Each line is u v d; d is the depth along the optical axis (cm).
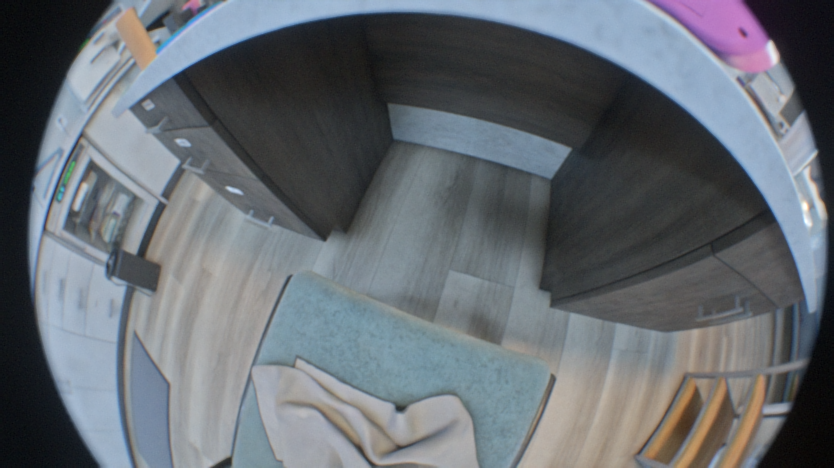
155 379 53.4
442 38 45.5
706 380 50.1
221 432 51.2
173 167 88.0
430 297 74.0
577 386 61.2
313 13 6.2
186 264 77.9
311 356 26.1
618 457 46.5
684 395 46.5
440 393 24.7
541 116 59.0
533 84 50.3
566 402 59.5
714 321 24.3
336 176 64.6
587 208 53.9
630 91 34.7
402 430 21.1
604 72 37.5
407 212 84.8
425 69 56.2
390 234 81.9
